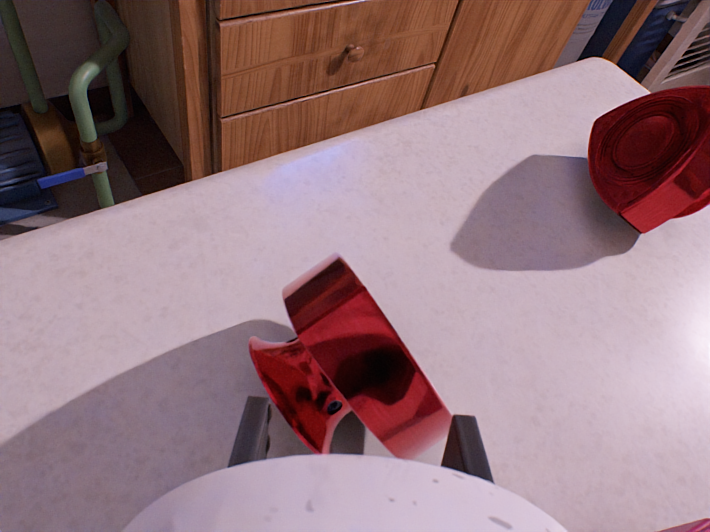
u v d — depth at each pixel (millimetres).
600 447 162
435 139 231
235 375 152
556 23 1283
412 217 202
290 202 194
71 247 166
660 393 177
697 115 194
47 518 124
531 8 1177
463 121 242
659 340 191
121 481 131
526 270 197
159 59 1042
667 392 178
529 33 1248
